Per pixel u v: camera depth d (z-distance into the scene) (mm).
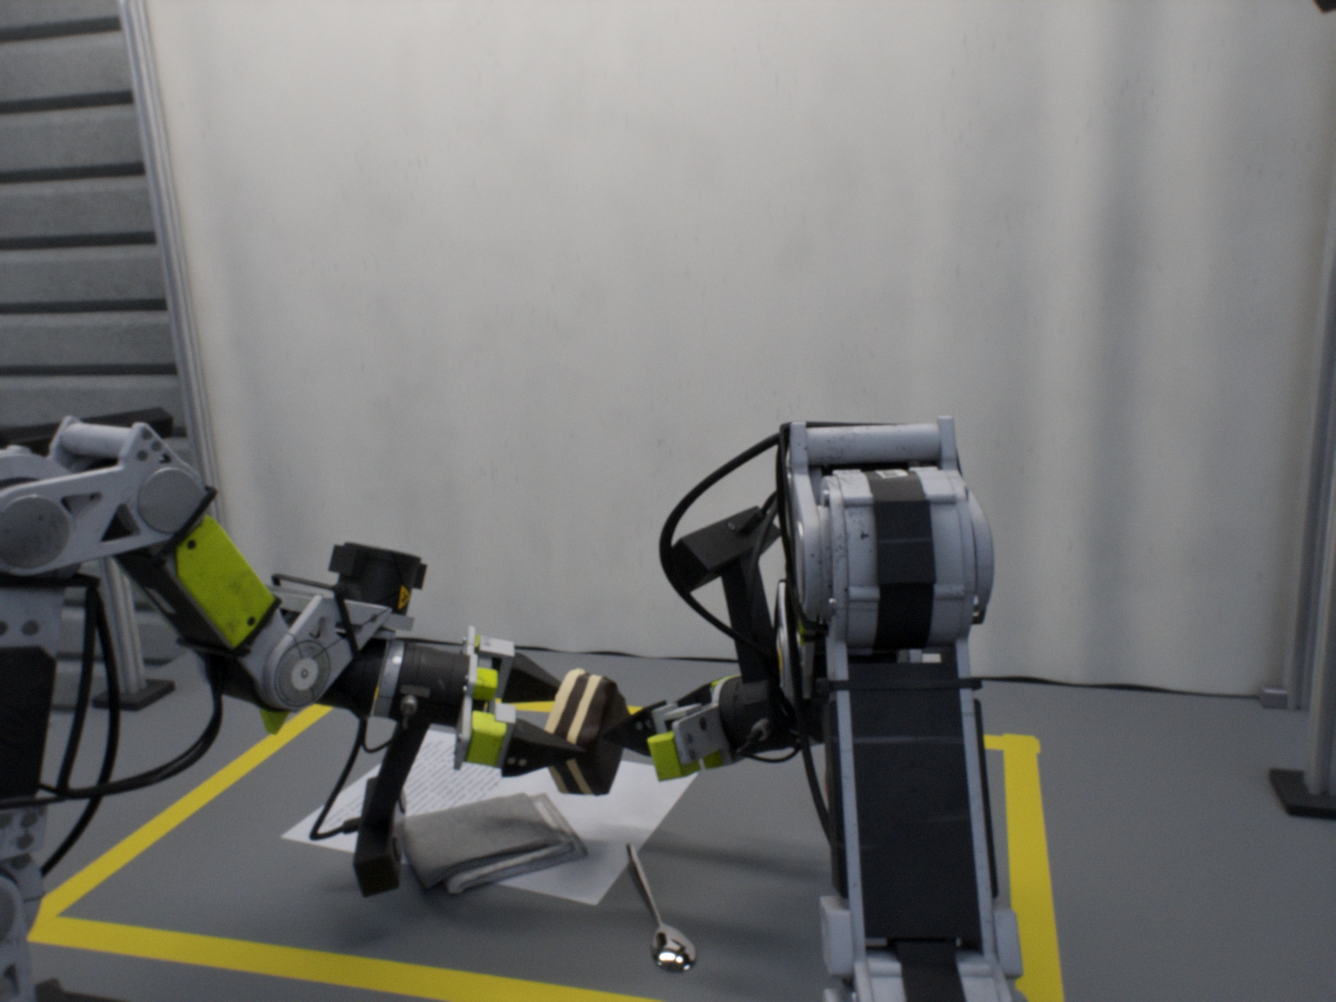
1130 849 836
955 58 1028
